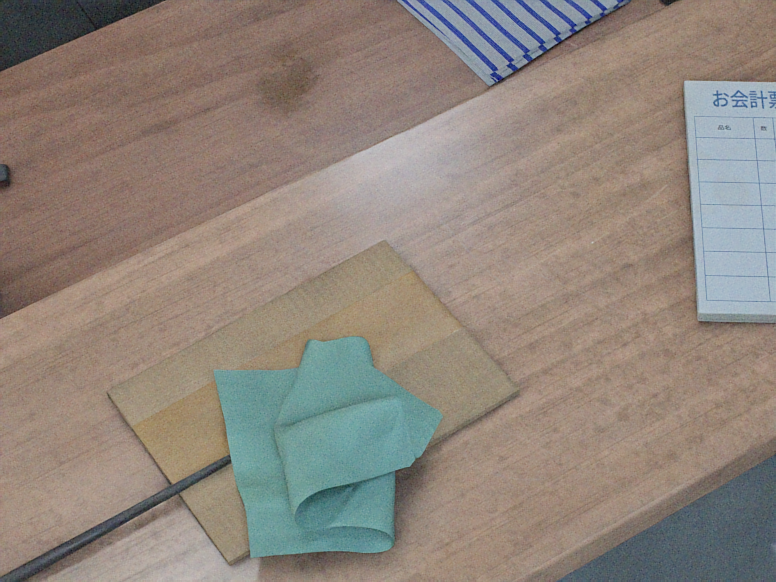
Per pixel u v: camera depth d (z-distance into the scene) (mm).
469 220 1016
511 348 960
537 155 1044
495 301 980
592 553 901
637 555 1016
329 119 1384
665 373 946
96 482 917
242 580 879
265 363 954
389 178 1037
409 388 941
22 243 1318
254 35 1444
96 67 1429
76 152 1372
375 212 1022
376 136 1371
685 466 910
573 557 891
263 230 1017
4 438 936
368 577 878
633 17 1441
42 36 2635
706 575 1098
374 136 1371
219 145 1371
